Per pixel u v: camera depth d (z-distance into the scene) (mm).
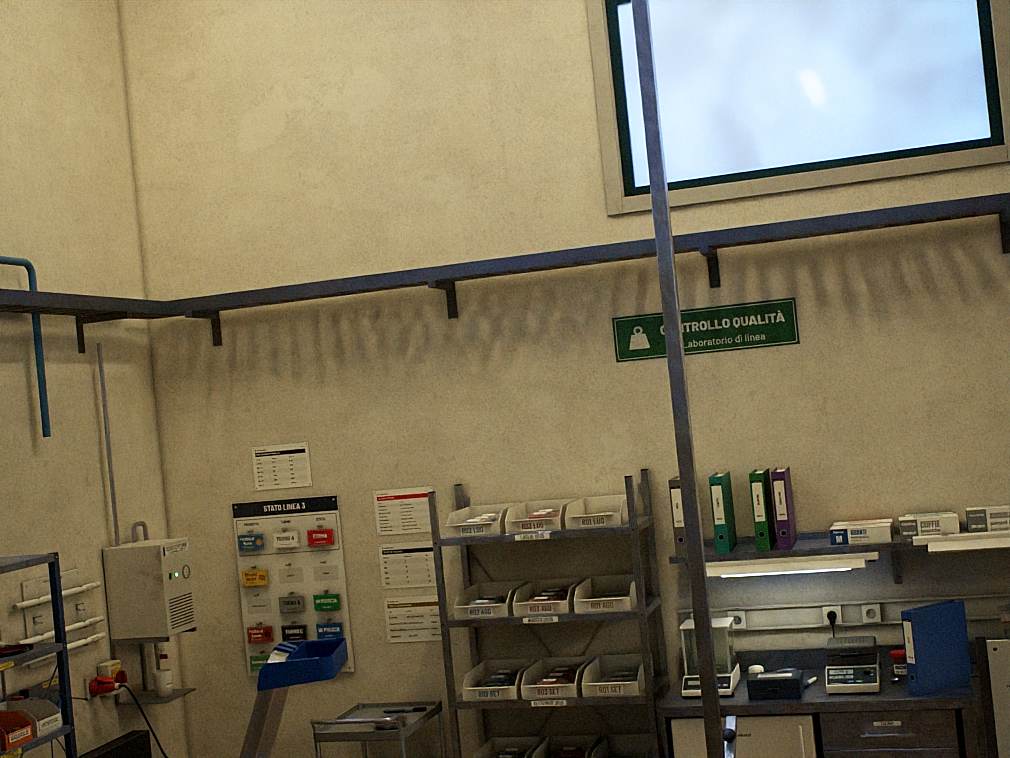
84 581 6004
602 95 6058
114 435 6343
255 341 6561
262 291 6273
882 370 5751
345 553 6443
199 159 6634
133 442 6491
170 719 6560
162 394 6704
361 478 6416
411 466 6345
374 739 5788
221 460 6618
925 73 5766
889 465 5748
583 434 6115
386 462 6380
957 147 5715
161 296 6700
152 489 6610
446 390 6293
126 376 6490
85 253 6264
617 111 6116
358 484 6420
